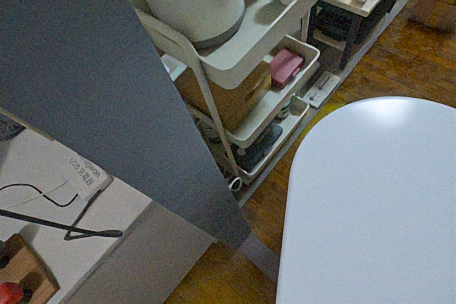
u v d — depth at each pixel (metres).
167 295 0.953
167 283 0.871
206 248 1.007
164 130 0.276
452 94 1.187
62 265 0.467
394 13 1.412
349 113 0.609
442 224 0.492
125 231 0.480
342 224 0.517
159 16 0.561
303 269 0.495
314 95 1.261
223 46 0.612
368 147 0.571
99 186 0.496
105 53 0.180
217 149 1.155
